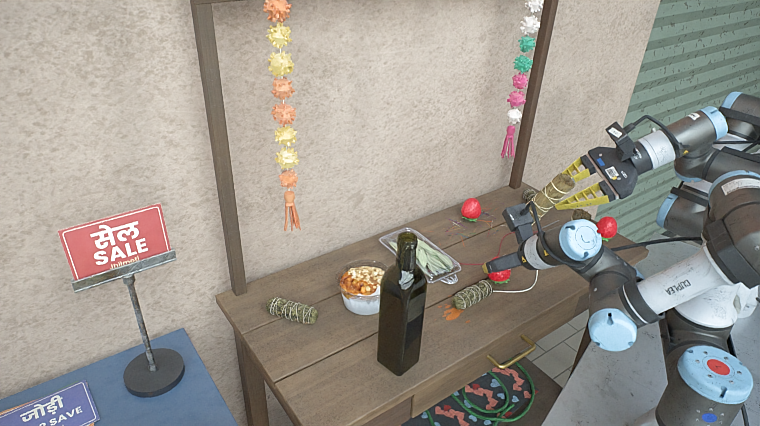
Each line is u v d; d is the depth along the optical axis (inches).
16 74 28.46
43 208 32.37
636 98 75.05
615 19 58.39
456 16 44.75
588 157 41.03
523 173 61.59
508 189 57.76
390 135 46.52
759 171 37.02
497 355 42.14
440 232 50.20
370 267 42.18
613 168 38.98
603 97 64.29
